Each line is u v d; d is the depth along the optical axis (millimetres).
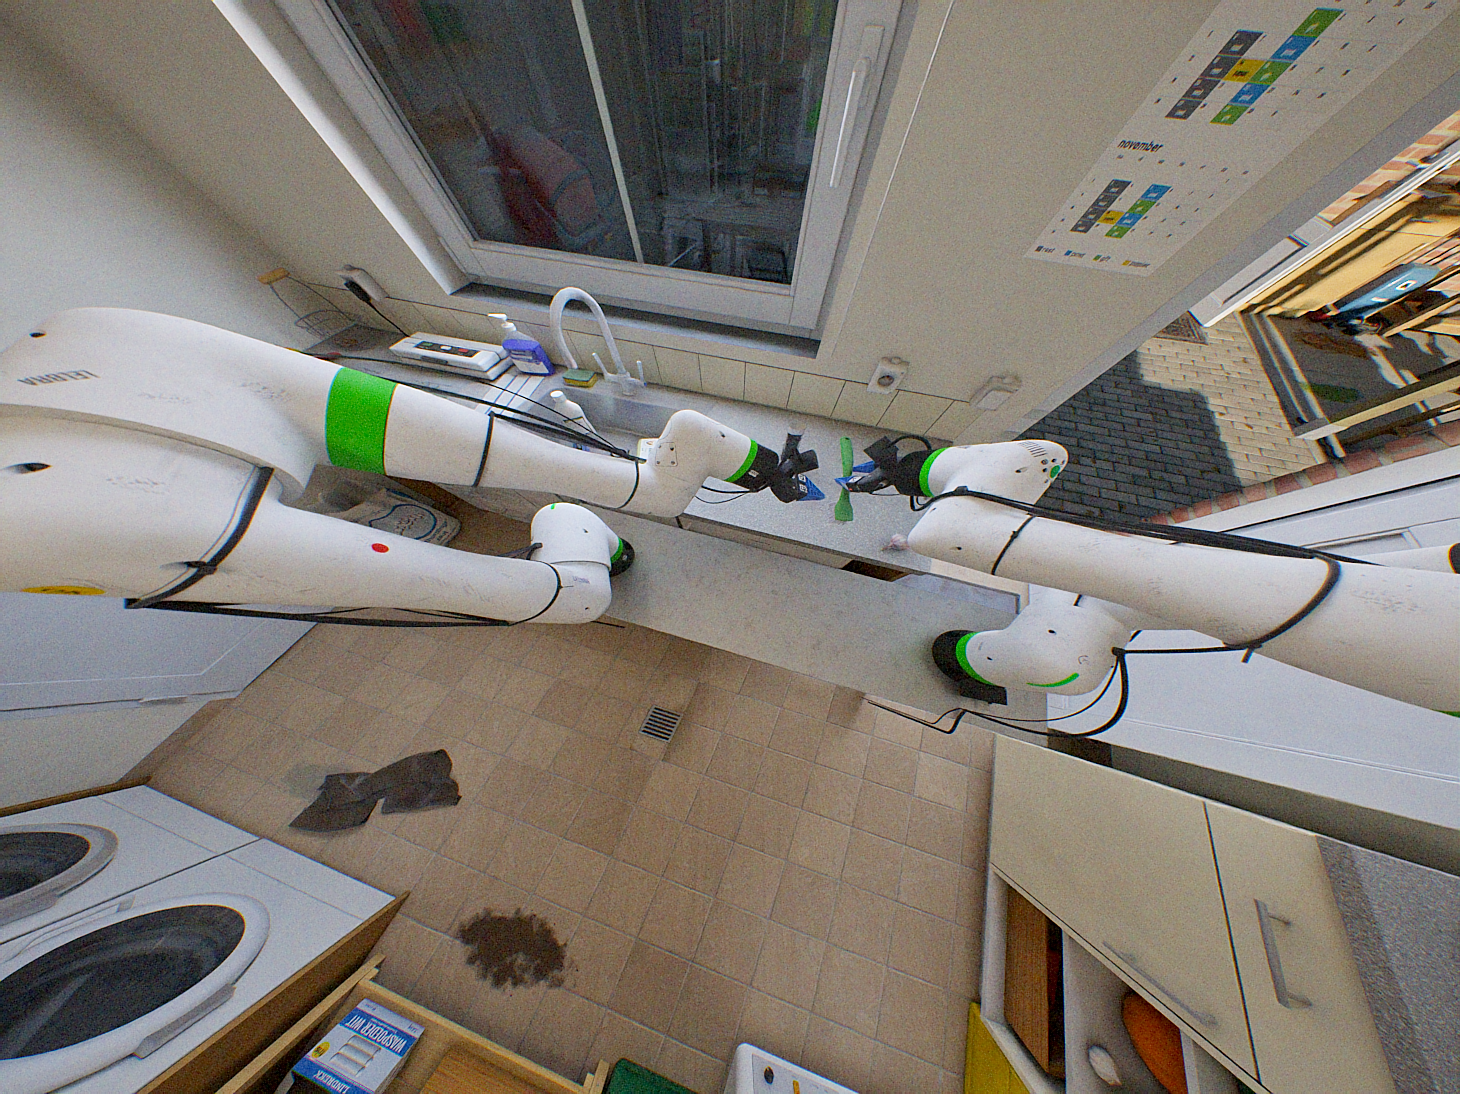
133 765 1203
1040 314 627
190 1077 667
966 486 401
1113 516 1904
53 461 169
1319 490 945
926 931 1073
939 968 1033
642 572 791
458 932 1058
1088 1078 727
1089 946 781
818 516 837
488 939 1051
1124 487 2014
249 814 1198
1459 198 2224
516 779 1258
